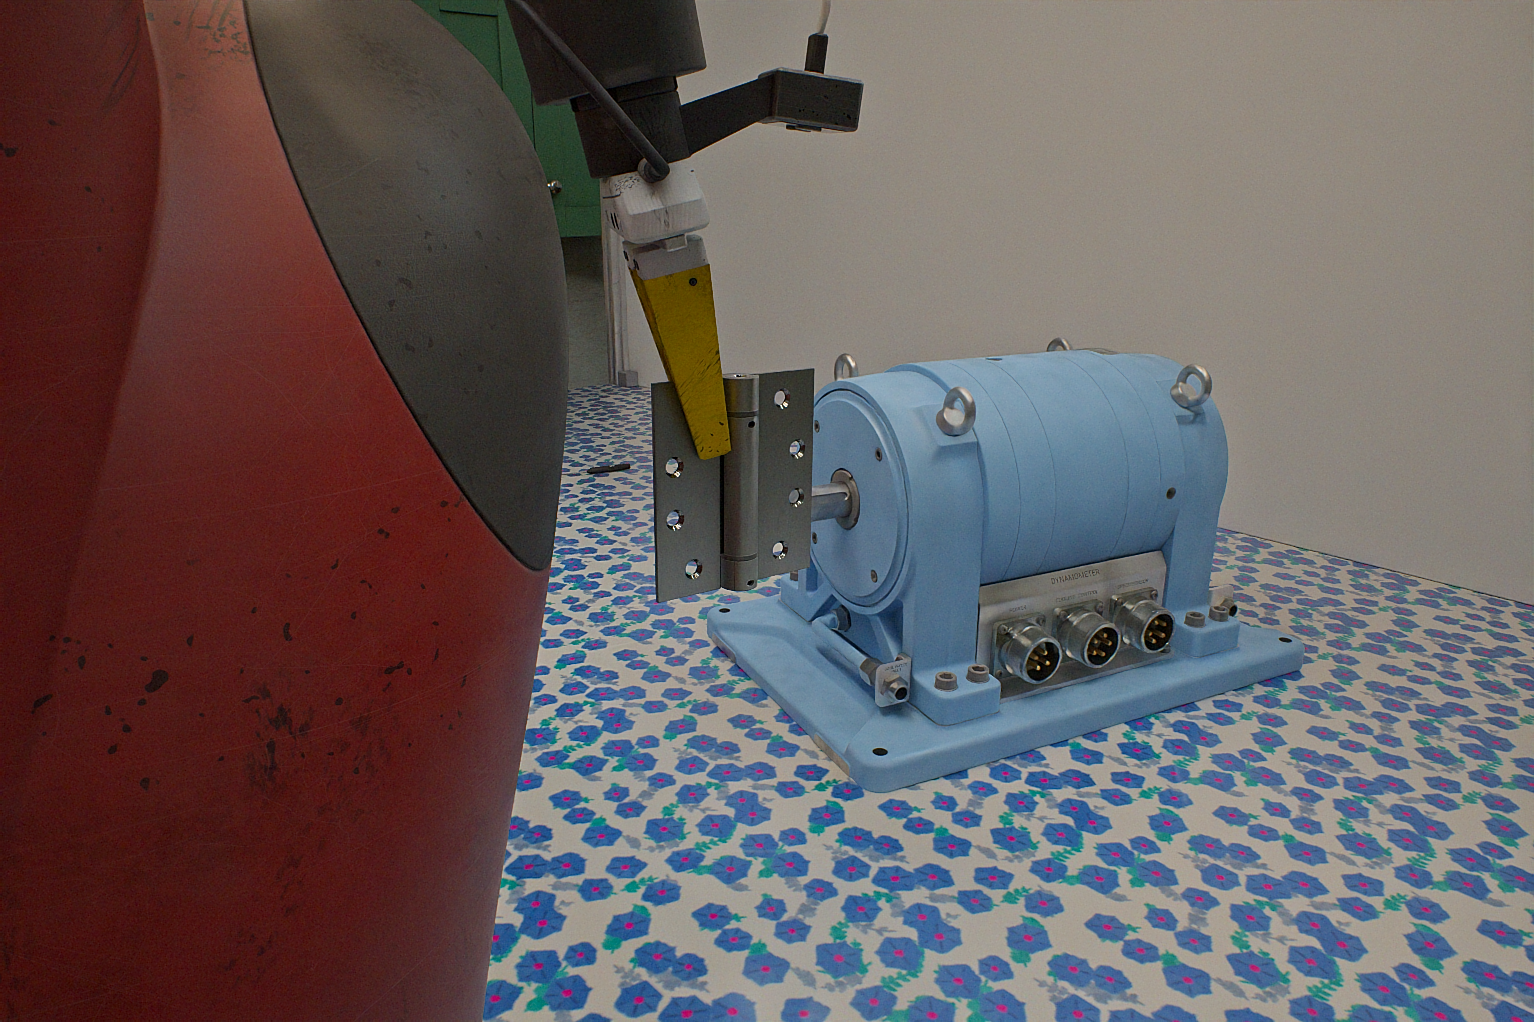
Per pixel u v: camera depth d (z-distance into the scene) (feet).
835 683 2.495
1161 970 1.633
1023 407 2.327
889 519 2.250
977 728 2.237
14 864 0.436
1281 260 3.406
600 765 2.216
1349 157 3.185
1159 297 3.754
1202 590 2.661
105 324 0.457
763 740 2.320
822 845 1.950
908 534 2.209
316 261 0.520
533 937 1.705
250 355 0.493
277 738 0.484
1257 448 3.601
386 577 0.520
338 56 0.576
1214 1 3.385
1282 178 3.348
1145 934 1.713
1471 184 2.958
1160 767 2.212
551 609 3.028
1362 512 3.381
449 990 0.586
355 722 0.508
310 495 0.498
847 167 4.741
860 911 1.771
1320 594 3.153
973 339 4.418
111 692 0.451
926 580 2.239
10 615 0.425
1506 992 1.574
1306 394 3.438
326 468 0.504
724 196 5.416
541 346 0.623
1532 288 2.900
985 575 2.323
